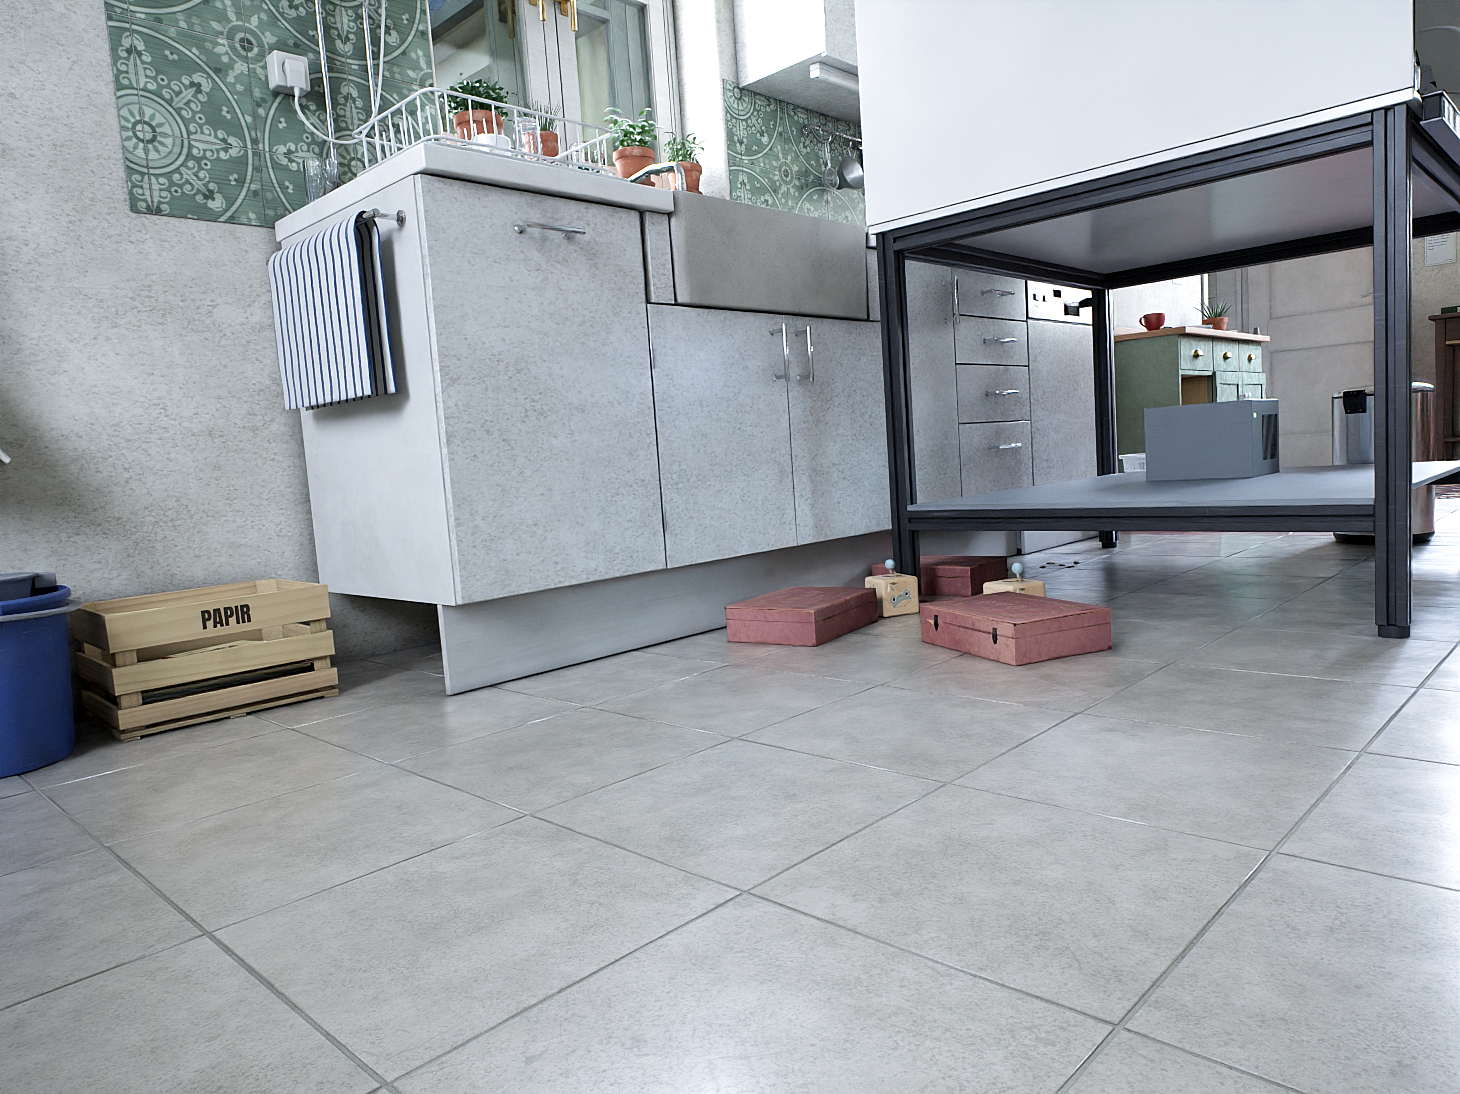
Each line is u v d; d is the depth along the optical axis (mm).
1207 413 2440
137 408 1784
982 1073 589
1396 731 1158
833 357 2315
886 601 2144
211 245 1868
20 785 1329
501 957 769
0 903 940
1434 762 1053
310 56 1992
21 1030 711
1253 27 1647
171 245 1819
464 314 1614
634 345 1876
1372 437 2730
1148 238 2499
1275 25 1625
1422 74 2105
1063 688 1456
